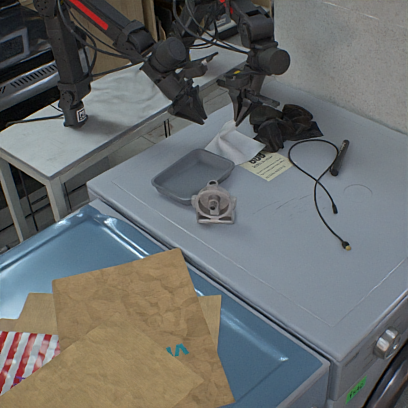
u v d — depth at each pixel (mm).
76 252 1347
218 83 1587
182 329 1159
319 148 1581
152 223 1402
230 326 1158
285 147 1594
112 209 1454
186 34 1842
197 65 1464
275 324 1159
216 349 1118
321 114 1707
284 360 1084
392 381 1312
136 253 1330
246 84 1480
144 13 3905
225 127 1578
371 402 1325
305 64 1788
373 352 1188
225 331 1151
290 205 1414
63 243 1372
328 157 1548
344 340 1110
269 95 1806
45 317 1203
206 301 1203
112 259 1323
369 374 1260
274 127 1593
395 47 1522
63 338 1155
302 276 1241
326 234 1331
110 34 1476
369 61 1607
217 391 1046
